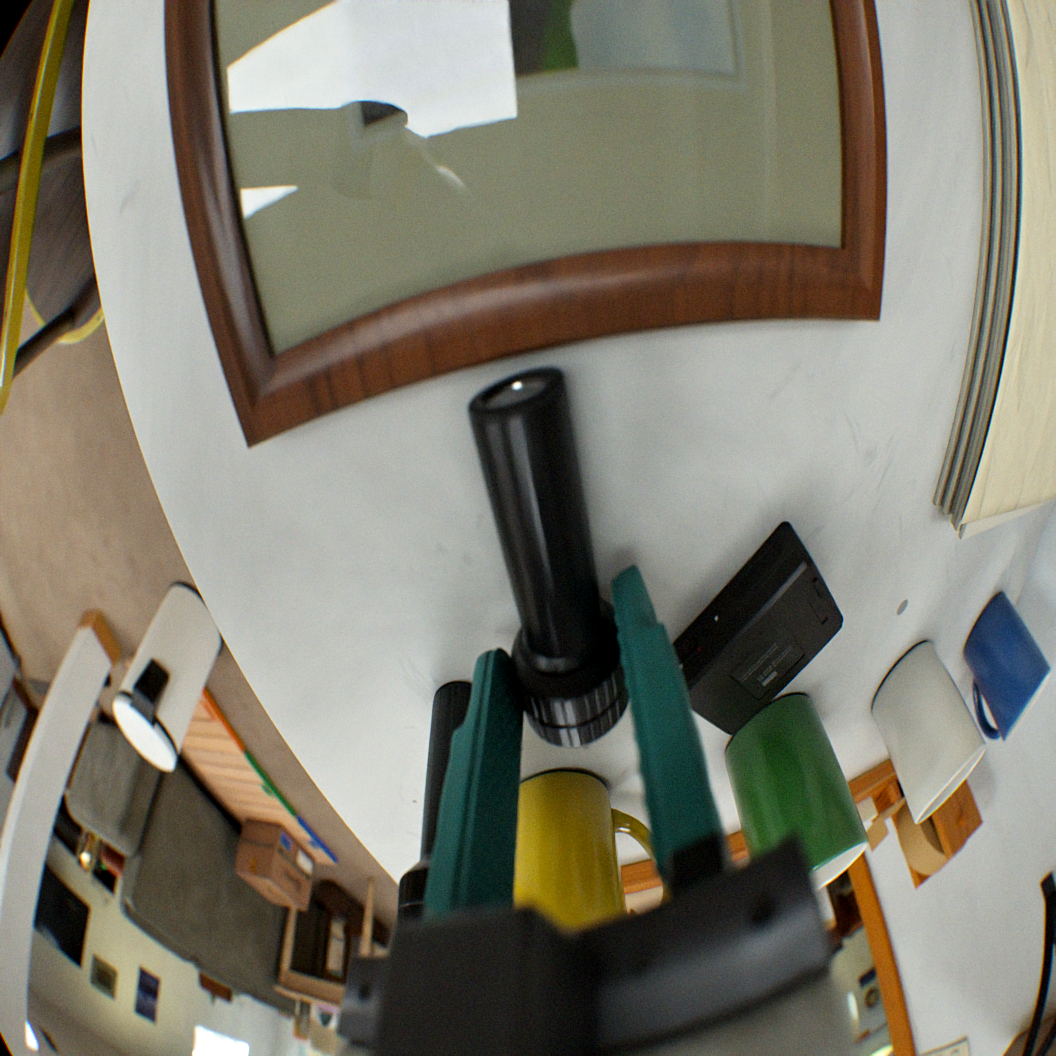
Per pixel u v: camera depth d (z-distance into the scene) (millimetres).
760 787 224
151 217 85
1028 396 116
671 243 108
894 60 75
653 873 353
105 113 51
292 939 1917
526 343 115
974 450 144
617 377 142
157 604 1081
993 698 229
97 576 985
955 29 52
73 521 851
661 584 189
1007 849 237
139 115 61
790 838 56
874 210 94
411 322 112
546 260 109
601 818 243
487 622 191
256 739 1472
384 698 213
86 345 608
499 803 128
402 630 190
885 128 79
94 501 841
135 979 1841
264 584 170
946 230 107
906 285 123
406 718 222
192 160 70
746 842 228
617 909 206
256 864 1617
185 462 135
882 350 138
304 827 1831
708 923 55
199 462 137
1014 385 114
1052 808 171
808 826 189
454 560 173
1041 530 220
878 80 70
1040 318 93
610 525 172
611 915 200
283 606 178
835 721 284
